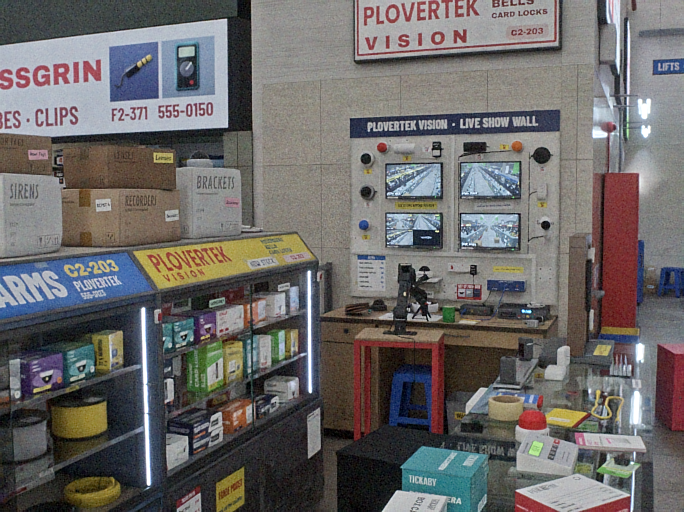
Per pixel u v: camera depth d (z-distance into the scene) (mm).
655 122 12085
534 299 4919
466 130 5013
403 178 5131
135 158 2683
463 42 4937
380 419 4818
